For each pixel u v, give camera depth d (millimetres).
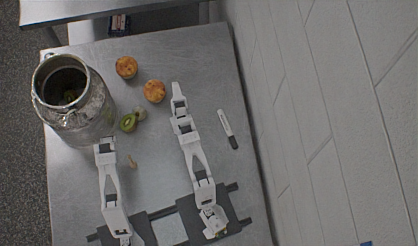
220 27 1675
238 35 1601
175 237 1453
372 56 579
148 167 1520
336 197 813
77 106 1285
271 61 1162
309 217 1023
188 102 1588
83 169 1516
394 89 533
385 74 550
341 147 750
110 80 1611
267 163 1440
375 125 604
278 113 1178
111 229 1277
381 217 625
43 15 1679
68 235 1452
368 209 670
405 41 488
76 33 2385
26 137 2475
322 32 752
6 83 2570
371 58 583
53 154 1531
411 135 508
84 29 2392
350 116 689
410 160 519
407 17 474
